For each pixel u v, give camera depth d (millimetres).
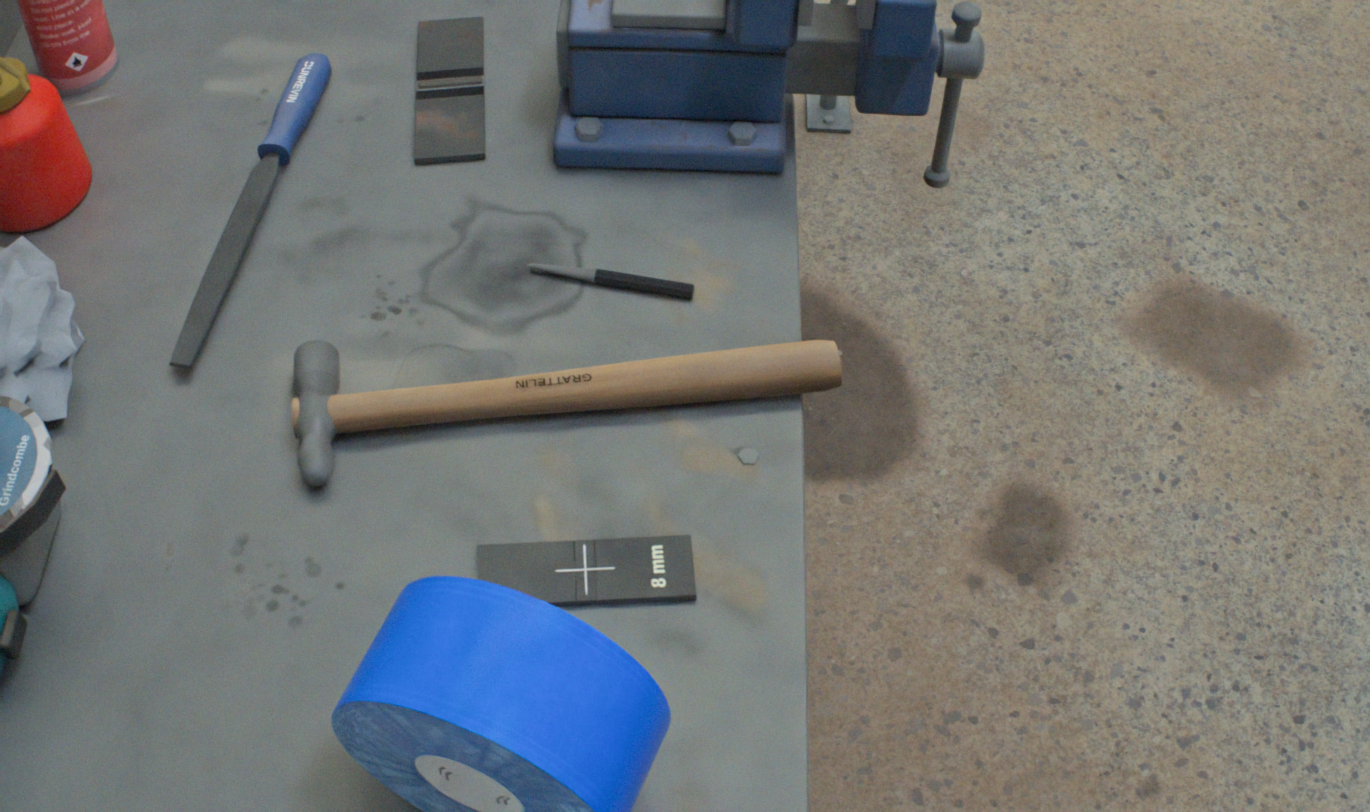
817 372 898
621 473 875
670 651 803
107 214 1000
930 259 2224
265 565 828
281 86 1086
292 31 1128
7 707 761
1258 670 1797
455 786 696
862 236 2249
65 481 858
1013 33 2578
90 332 932
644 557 832
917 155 2366
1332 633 1830
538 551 833
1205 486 1975
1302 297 2202
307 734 763
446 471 872
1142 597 1864
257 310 947
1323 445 2023
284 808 736
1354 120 2478
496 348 931
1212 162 2386
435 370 919
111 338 929
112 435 881
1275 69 2555
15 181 952
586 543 837
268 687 780
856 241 2242
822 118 2403
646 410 904
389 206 1007
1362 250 2273
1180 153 2396
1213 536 1924
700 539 848
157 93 1082
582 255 982
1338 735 1737
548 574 824
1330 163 2401
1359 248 2275
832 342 913
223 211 1003
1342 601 1861
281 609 810
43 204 976
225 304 949
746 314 953
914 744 1734
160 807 731
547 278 969
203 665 786
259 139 1049
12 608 766
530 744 619
